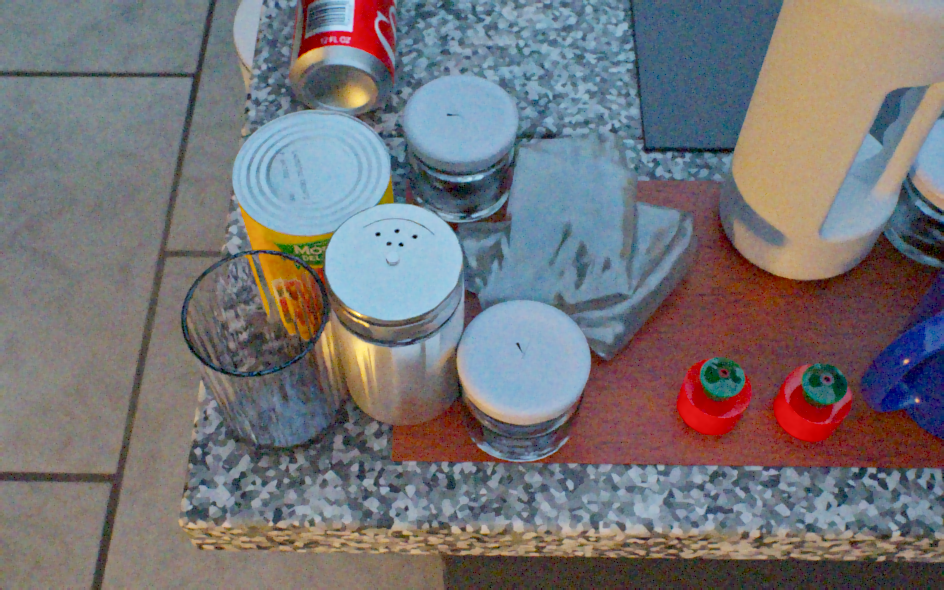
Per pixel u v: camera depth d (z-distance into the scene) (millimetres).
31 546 1156
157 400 1247
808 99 482
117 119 1472
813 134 494
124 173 1423
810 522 523
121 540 1159
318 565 1142
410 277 468
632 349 573
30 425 1231
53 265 1347
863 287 592
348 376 537
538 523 524
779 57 490
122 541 1158
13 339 1291
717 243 608
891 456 539
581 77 677
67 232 1373
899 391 535
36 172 1425
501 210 622
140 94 1496
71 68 1522
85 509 1177
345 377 567
